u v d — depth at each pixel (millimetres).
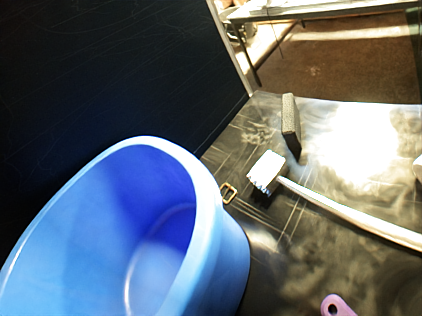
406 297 73
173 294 54
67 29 204
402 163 225
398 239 125
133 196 194
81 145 182
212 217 113
